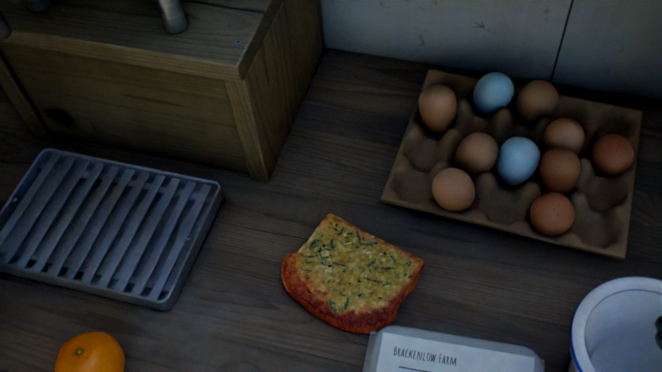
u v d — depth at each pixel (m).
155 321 0.679
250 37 0.642
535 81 0.771
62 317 0.686
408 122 0.817
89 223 0.748
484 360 0.563
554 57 0.814
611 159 0.711
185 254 0.719
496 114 0.782
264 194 0.764
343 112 0.831
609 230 0.710
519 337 0.653
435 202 0.723
